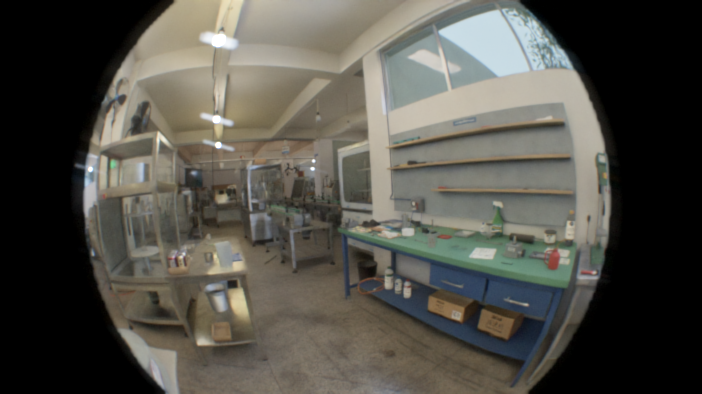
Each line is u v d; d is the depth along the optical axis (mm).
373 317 2071
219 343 1257
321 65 3449
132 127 2058
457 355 1292
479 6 1309
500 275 950
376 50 2779
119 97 1454
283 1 1943
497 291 995
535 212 1296
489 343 1117
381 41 2592
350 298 2496
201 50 2427
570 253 821
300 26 2616
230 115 6235
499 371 925
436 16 1802
